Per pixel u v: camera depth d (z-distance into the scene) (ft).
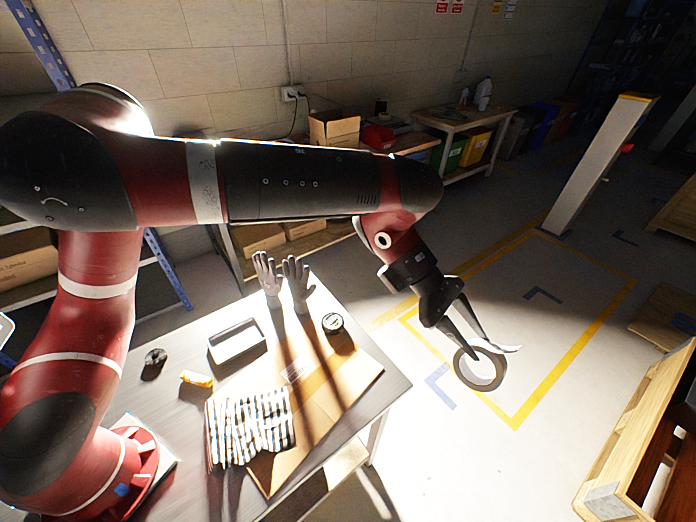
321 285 3.610
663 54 19.706
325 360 2.827
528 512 4.266
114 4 4.878
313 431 2.353
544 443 4.945
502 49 11.390
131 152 0.825
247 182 0.932
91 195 0.792
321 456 2.236
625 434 4.604
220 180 0.908
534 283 7.853
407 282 1.691
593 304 7.331
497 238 9.384
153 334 6.397
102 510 1.866
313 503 3.710
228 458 2.109
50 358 1.423
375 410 2.499
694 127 15.814
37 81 4.844
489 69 11.587
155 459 2.136
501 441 4.950
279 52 6.731
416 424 5.117
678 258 8.793
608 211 10.805
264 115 7.309
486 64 11.312
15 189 0.748
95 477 1.718
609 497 3.691
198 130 6.618
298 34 6.763
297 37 6.785
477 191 11.818
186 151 0.886
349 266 8.214
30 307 6.413
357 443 4.224
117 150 0.814
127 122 1.037
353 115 6.823
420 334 6.534
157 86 5.771
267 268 2.909
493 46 10.985
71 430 1.356
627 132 7.279
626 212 10.773
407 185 1.199
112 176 0.795
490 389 1.691
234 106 6.788
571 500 4.385
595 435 5.061
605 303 7.366
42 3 4.462
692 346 5.188
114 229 0.906
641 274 8.219
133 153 0.826
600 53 16.687
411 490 4.420
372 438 3.697
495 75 12.031
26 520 1.945
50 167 0.749
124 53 5.254
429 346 6.305
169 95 5.960
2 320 1.447
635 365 6.086
